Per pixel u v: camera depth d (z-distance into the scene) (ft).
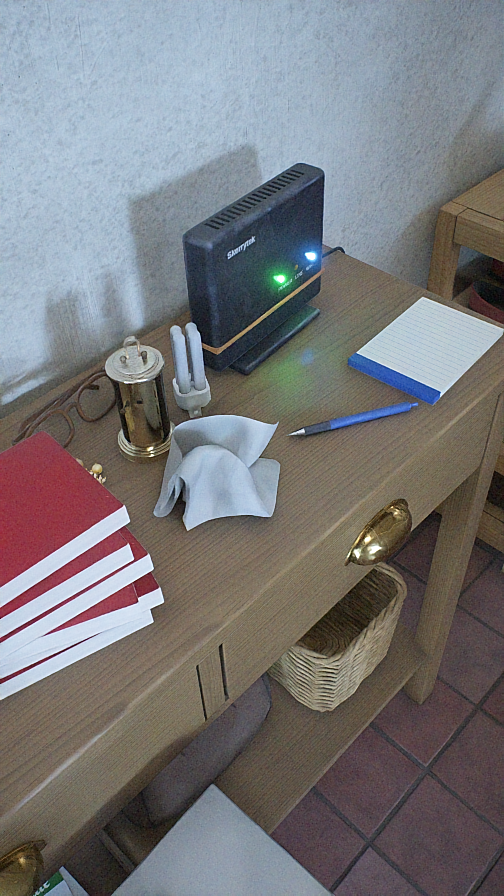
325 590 2.484
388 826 4.069
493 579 5.163
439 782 4.227
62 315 2.612
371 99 3.263
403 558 5.314
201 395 2.423
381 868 3.922
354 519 2.244
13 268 2.379
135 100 2.405
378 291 3.007
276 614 2.284
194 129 2.636
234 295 2.470
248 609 2.012
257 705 3.682
